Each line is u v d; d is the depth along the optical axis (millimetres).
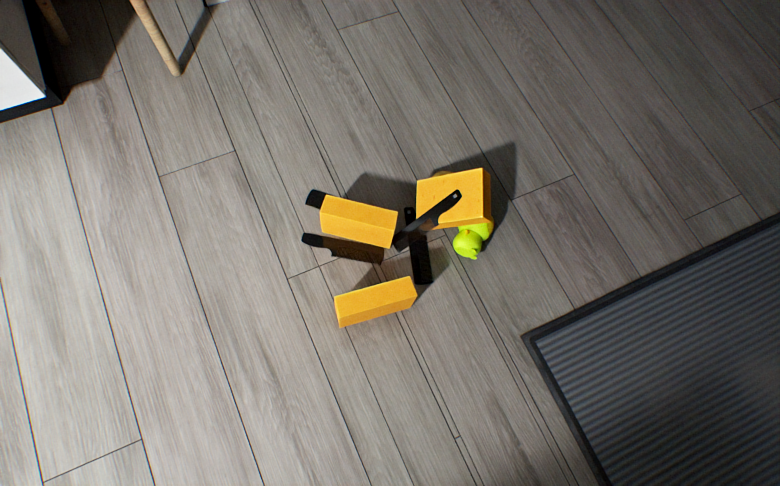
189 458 832
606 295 976
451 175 944
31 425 834
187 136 1051
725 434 894
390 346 920
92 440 832
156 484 814
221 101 1088
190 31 1151
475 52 1181
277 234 985
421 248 990
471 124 1107
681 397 913
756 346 957
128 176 1010
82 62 1102
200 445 840
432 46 1180
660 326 960
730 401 916
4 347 876
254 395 874
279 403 872
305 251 976
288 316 928
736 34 1257
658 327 959
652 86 1179
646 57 1210
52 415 842
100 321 903
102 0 1168
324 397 881
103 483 810
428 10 1219
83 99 1068
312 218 1002
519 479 852
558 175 1074
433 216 946
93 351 883
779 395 926
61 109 1056
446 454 859
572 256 1008
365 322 933
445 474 848
